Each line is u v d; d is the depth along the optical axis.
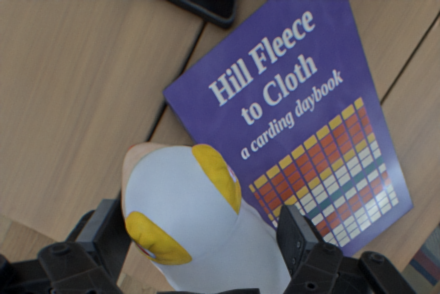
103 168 0.206
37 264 0.075
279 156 0.221
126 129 0.201
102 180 0.209
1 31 0.167
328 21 0.195
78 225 0.093
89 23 0.176
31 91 0.181
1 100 0.179
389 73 0.236
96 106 0.192
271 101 0.204
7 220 0.785
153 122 0.204
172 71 0.196
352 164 0.240
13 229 0.797
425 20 0.229
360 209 0.259
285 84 0.203
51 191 0.203
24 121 0.185
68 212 0.211
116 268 0.098
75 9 0.172
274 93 0.203
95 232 0.084
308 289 0.067
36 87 0.181
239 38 0.185
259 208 0.233
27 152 0.192
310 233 0.101
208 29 0.193
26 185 0.198
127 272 0.240
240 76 0.193
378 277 0.083
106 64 0.185
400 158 0.269
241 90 0.197
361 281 0.092
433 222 0.311
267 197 0.231
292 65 0.199
